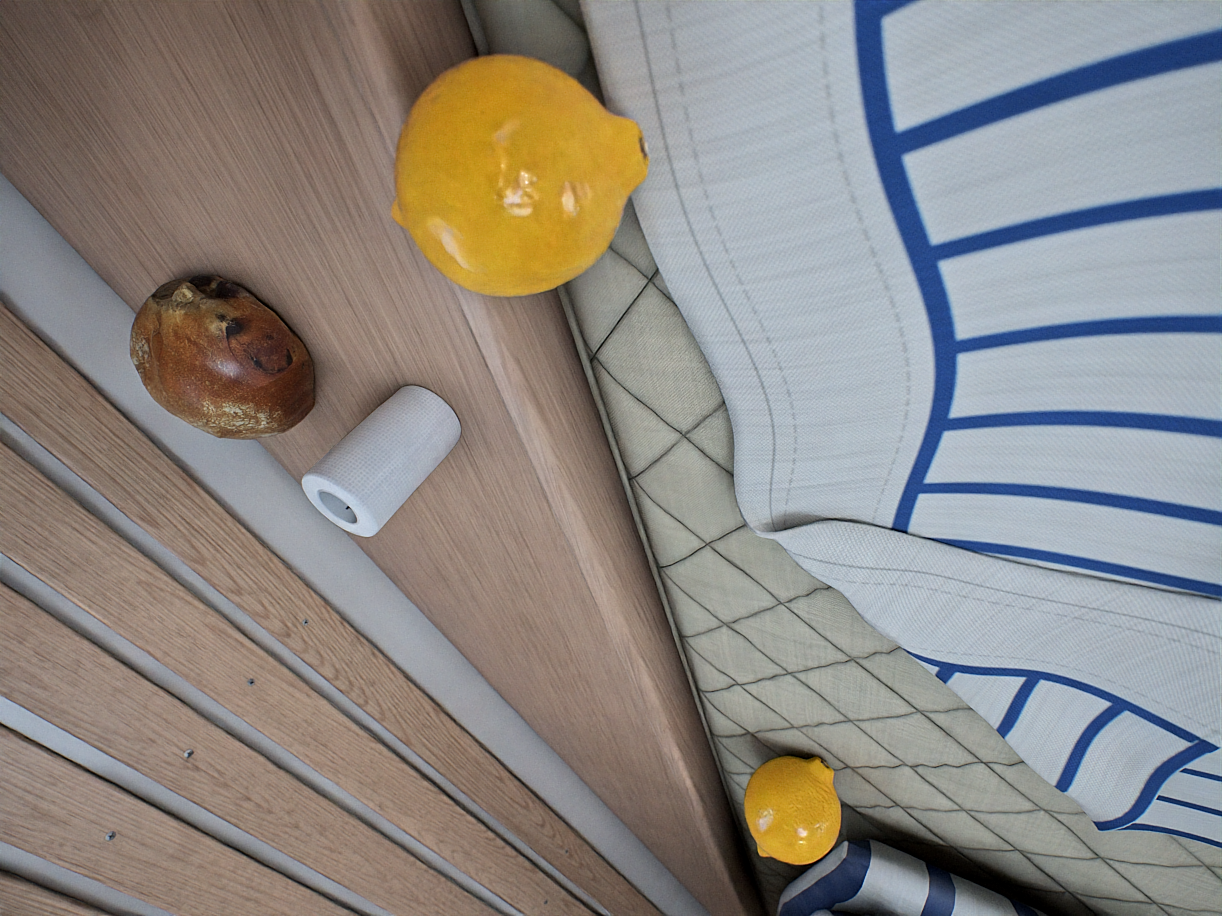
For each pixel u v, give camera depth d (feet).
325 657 1.607
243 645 1.441
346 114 0.707
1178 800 0.827
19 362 1.143
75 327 1.233
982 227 0.461
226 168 0.861
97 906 1.211
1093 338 0.480
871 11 0.402
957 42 0.395
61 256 1.221
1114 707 0.745
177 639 1.330
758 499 0.749
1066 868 1.138
